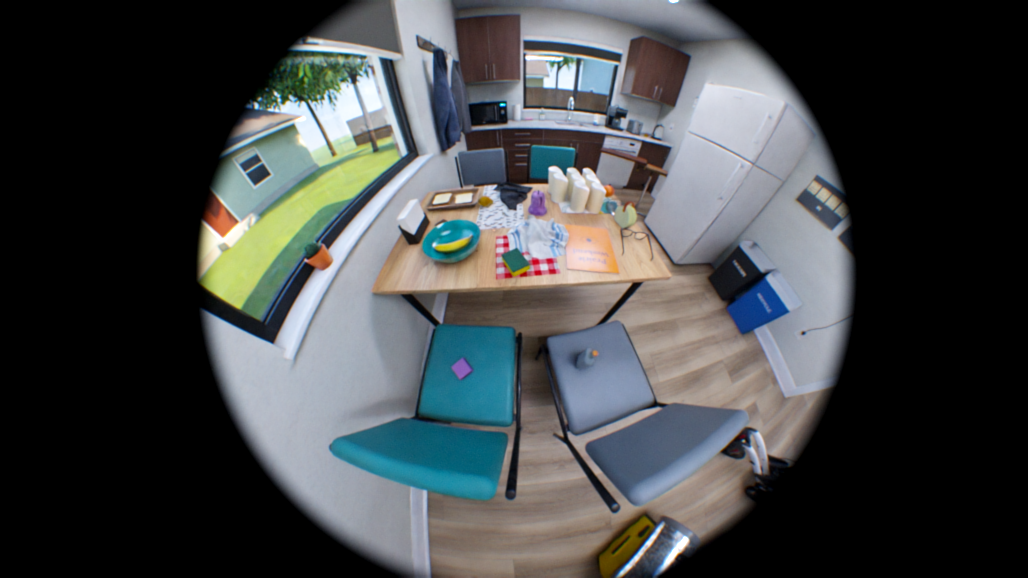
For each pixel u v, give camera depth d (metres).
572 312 1.343
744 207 1.003
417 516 0.457
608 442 0.391
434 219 0.858
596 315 1.325
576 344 0.751
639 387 0.621
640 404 0.578
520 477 0.693
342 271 0.483
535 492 0.639
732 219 1.119
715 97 0.762
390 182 0.806
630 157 1.765
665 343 1.158
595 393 0.621
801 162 0.553
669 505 0.495
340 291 0.470
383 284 0.603
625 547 0.344
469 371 0.663
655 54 1.210
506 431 0.853
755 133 0.594
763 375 0.862
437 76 0.848
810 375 0.526
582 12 1.059
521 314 1.332
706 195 1.142
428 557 0.337
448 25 0.911
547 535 0.478
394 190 0.738
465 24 1.023
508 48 1.294
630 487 0.202
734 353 1.034
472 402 0.600
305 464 0.189
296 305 0.334
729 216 1.094
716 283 1.439
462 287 0.602
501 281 0.619
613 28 1.177
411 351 0.872
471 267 0.658
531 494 0.632
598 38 1.309
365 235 0.597
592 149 2.154
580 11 1.051
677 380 0.980
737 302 1.187
